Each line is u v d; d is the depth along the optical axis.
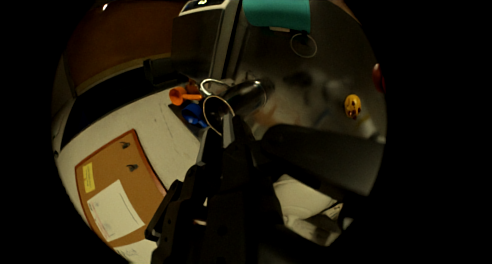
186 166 0.374
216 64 0.250
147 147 0.385
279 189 0.188
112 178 0.209
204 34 0.195
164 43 1.317
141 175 0.279
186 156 0.407
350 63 0.056
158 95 0.682
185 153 0.416
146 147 0.383
